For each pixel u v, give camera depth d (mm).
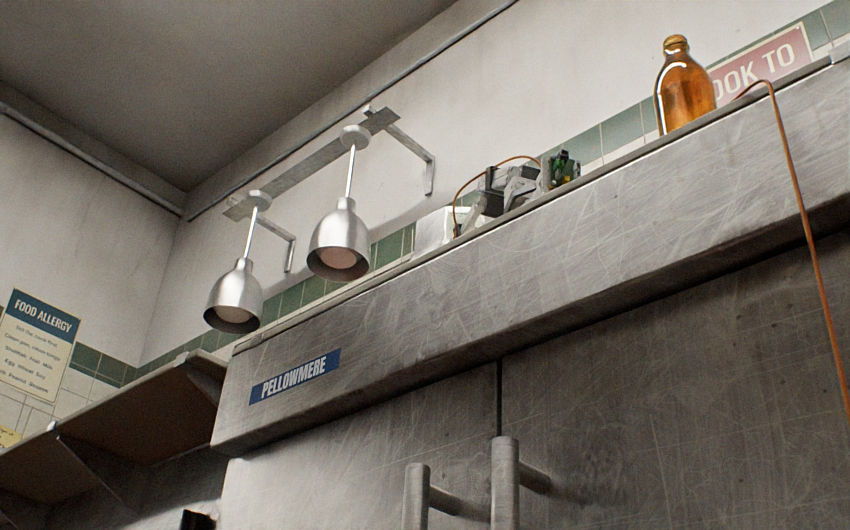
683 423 640
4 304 2925
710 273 684
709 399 634
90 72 3170
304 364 983
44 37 3036
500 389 799
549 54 2313
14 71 3180
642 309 717
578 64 2203
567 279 753
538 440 729
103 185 3417
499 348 803
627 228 731
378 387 884
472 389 814
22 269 3024
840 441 550
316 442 948
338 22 2916
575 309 739
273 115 3301
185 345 3038
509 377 787
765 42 1783
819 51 1673
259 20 2929
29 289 3017
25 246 3065
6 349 2870
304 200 2920
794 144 651
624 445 667
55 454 1443
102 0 2890
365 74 3044
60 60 3126
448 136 2474
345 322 965
